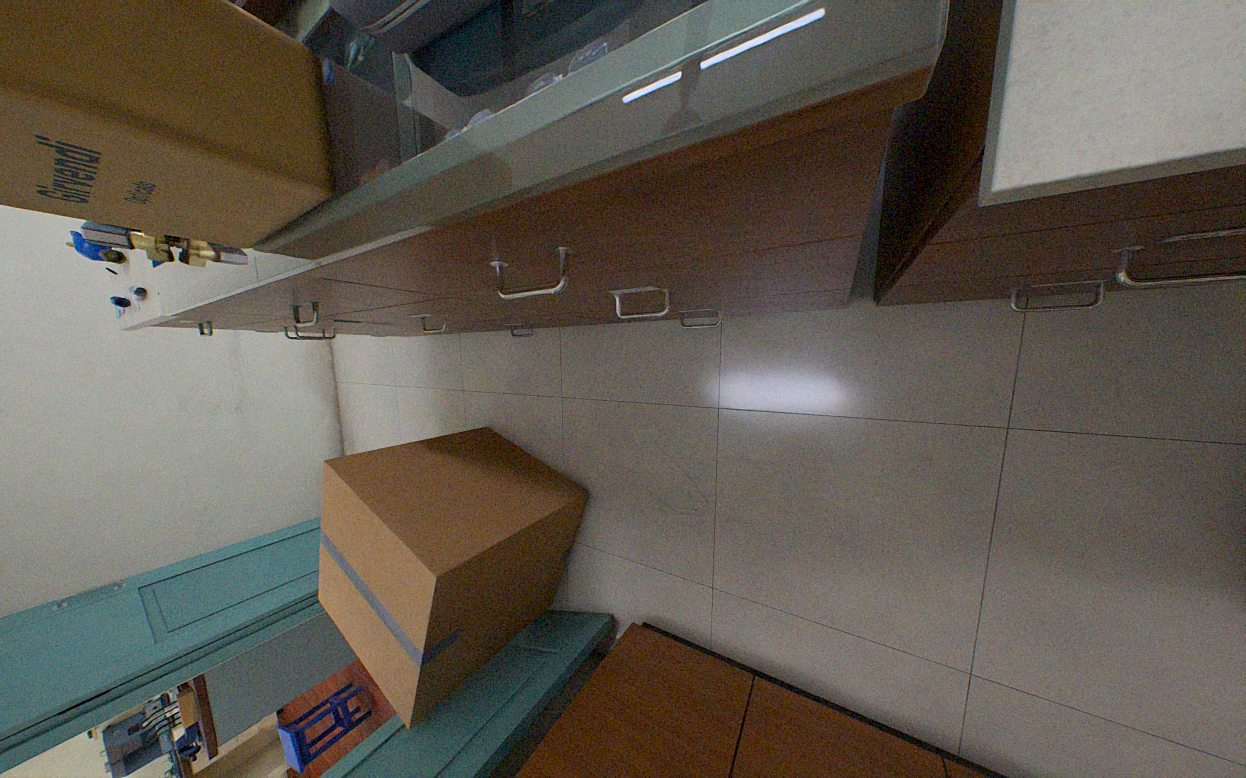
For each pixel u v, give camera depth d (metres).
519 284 0.496
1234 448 0.599
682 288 0.536
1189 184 0.219
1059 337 0.686
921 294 0.620
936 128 0.331
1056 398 0.698
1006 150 0.188
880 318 0.825
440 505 1.056
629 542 1.280
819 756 0.802
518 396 1.484
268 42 0.247
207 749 1.555
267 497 2.126
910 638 0.873
